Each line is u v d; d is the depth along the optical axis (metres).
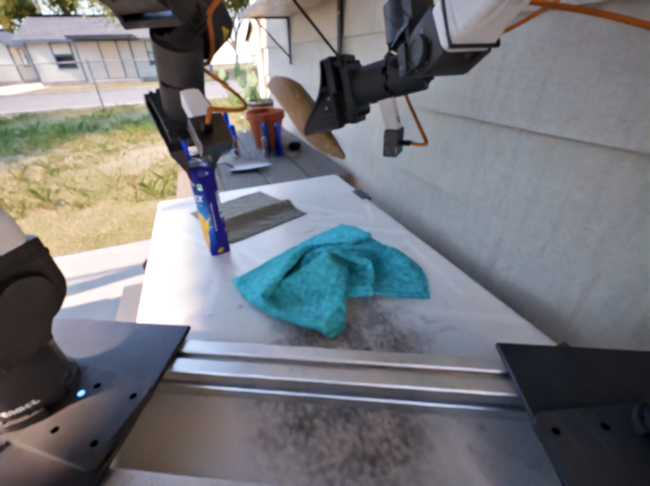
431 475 0.262
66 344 0.337
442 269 0.507
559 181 0.447
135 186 3.379
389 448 0.281
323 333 0.391
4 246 0.216
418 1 0.400
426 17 0.354
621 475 0.211
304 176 1.002
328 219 0.672
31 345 0.234
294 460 0.275
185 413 0.315
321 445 0.285
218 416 0.311
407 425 0.298
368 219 0.666
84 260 2.117
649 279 0.369
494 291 0.593
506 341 0.379
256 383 0.309
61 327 0.359
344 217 0.678
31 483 0.227
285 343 0.387
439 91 0.623
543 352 0.309
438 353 0.367
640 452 0.222
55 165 4.124
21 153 4.848
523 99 0.468
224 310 0.441
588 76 0.388
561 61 0.413
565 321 0.478
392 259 0.503
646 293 0.382
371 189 0.976
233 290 0.478
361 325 0.409
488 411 0.294
